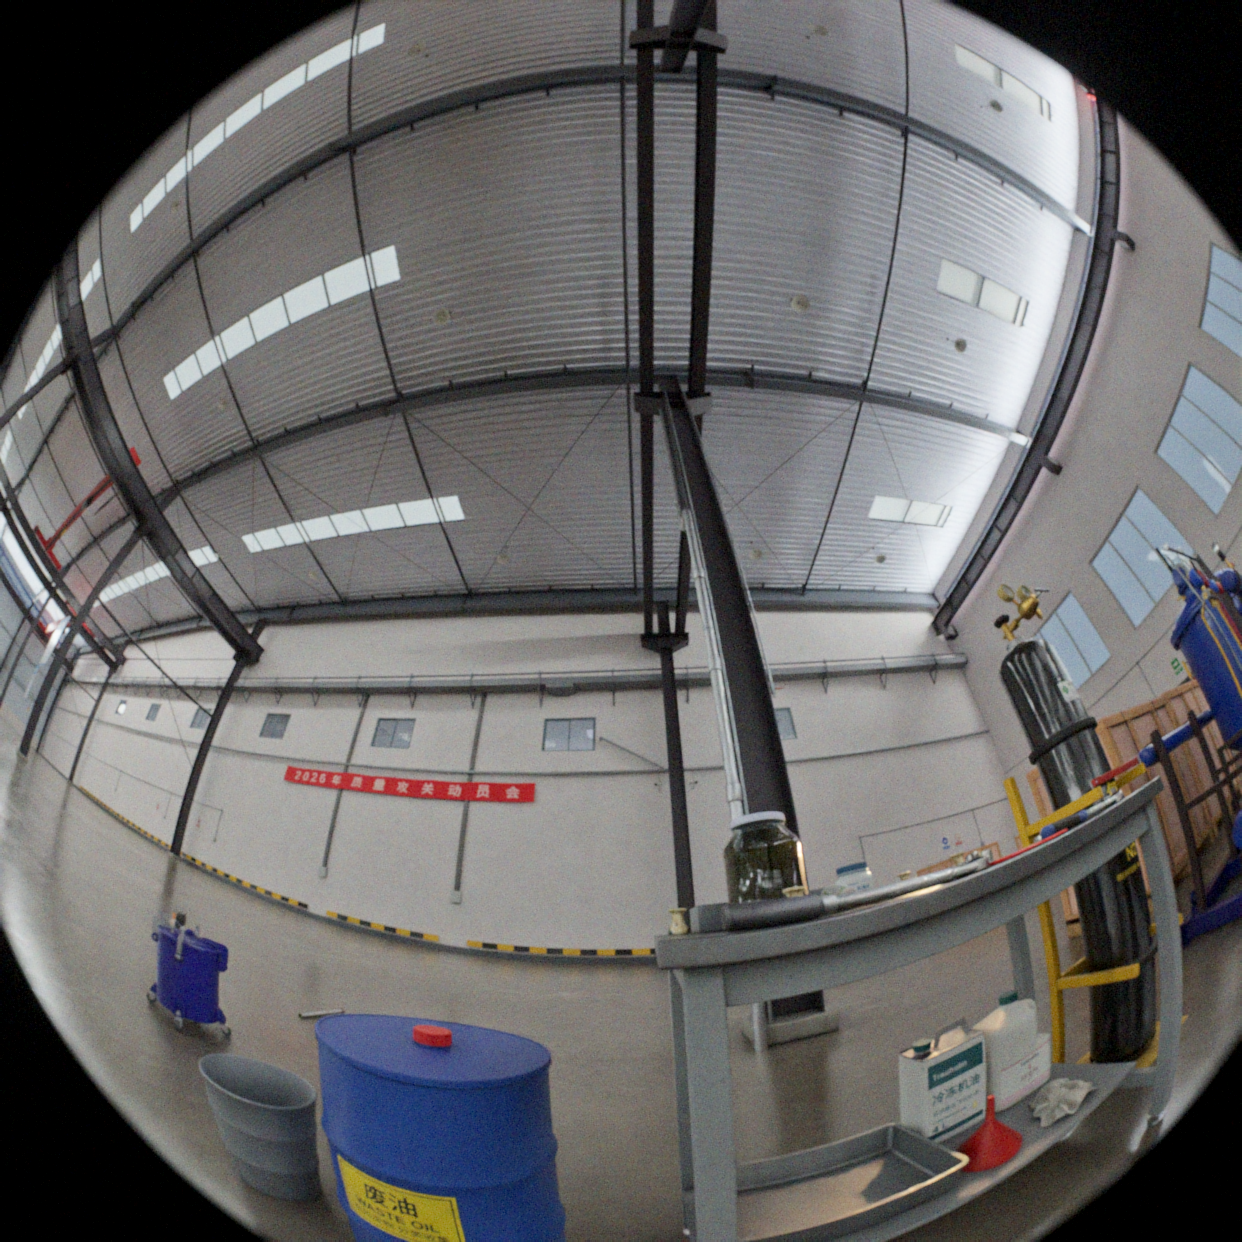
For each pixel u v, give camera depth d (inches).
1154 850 12.33
